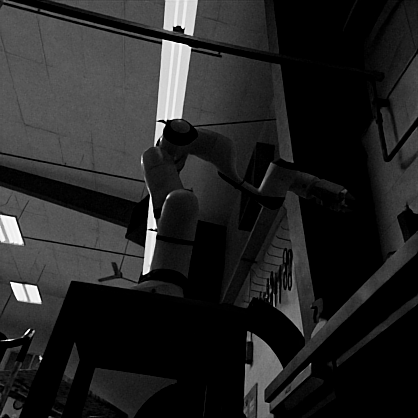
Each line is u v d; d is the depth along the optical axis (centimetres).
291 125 298.1
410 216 106.1
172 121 143.0
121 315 92.6
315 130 298.5
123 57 785.1
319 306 162.1
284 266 378.4
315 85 329.5
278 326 295.8
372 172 263.2
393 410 112.7
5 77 885.8
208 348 111.6
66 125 947.4
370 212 247.1
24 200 1209.9
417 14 288.4
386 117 260.8
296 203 248.5
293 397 144.2
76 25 760.7
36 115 944.9
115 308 91.6
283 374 148.5
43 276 1556.5
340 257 236.9
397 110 249.0
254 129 839.1
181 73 490.1
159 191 132.5
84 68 823.4
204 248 1044.0
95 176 1063.4
